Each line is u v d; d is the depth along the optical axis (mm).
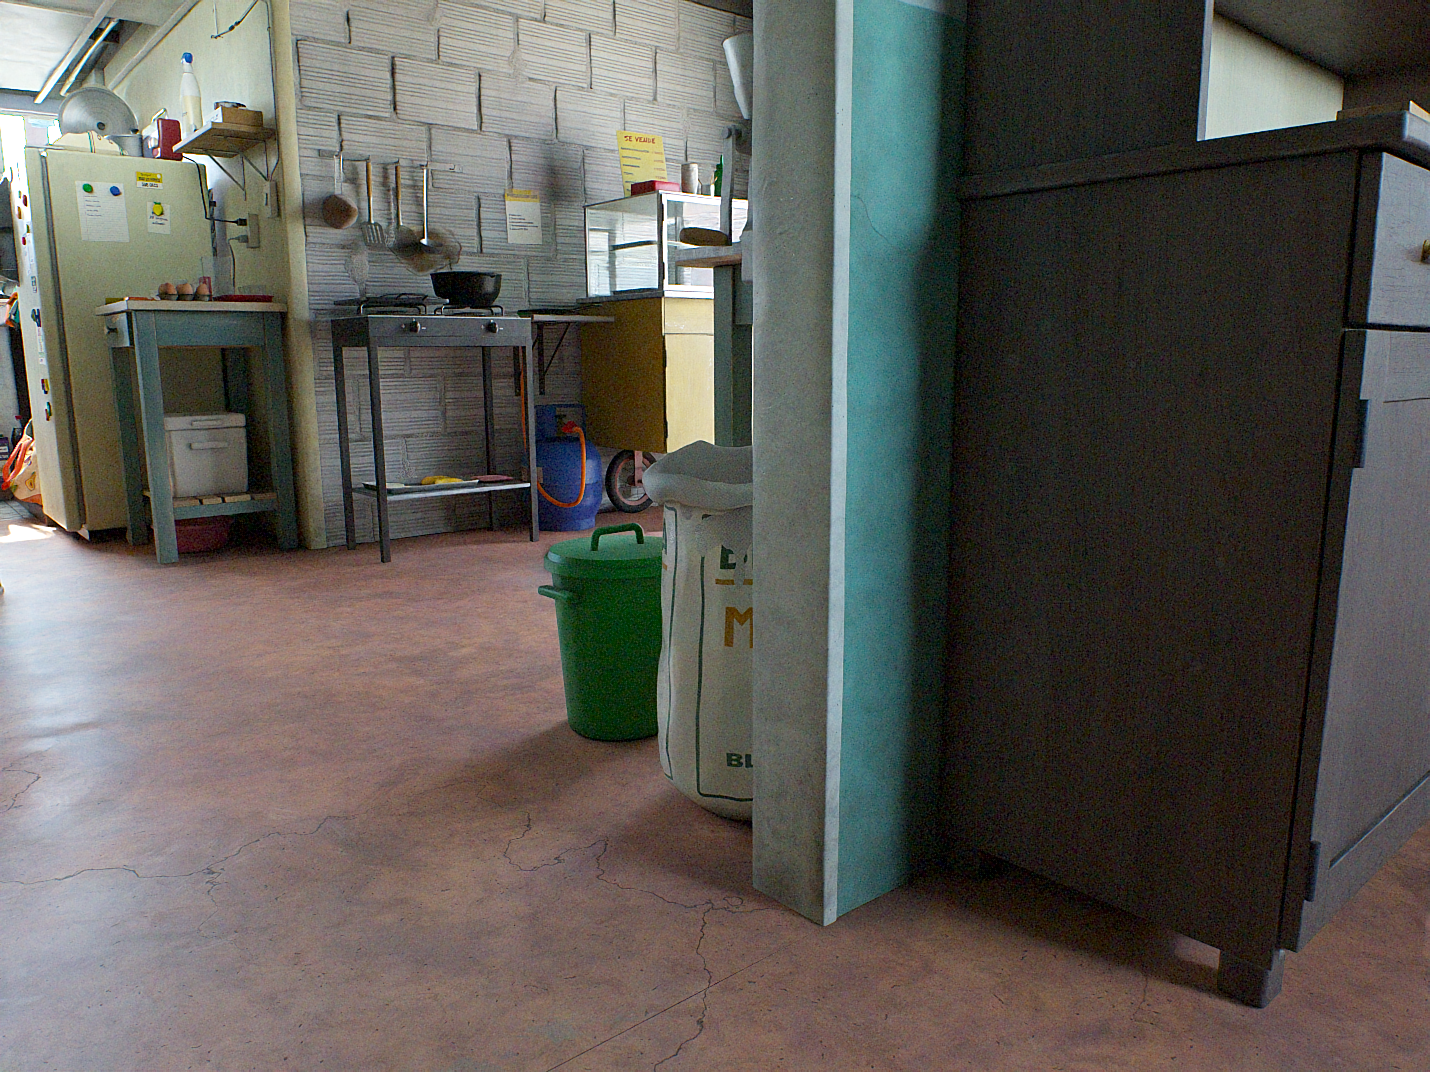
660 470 1448
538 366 4000
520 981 1074
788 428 1117
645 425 3781
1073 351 1074
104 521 3641
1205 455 982
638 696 1727
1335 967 1081
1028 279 1103
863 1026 999
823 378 1068
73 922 1184
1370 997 1028
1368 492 922
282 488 3492
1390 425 960
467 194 3718
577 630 1710
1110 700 1091
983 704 1219
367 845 1376
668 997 1046
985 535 1187
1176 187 970
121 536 3805
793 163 1062
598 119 4026
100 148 3543
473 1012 1023
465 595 2826
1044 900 1227
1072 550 1104
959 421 1195
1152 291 1001
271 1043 975
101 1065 942
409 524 3743
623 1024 1004
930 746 1266
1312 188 880
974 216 1145
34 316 3460
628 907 1219
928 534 1207
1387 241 869
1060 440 1098
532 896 1245
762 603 1185
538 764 1652
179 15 3898
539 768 1635
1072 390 1080
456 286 3405
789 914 1202
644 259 4265
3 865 1317
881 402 1119
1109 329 1040
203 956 1119
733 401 1938
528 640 2377
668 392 3677
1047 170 1054
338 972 1090
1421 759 1211
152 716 1875
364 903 1230
